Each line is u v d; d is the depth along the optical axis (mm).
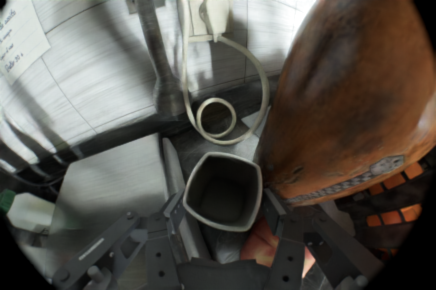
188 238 75
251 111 322
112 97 164
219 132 271
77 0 54
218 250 94
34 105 75
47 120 103
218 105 276
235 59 231
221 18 113
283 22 213
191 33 130
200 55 195
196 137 266
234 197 151
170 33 150
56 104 106
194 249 67
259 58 256
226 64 230
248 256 59
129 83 167
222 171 157
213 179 179
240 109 325
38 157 106
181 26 139
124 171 116
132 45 135
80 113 143
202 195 157
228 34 150
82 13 70
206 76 228
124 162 126
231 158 108
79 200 74
